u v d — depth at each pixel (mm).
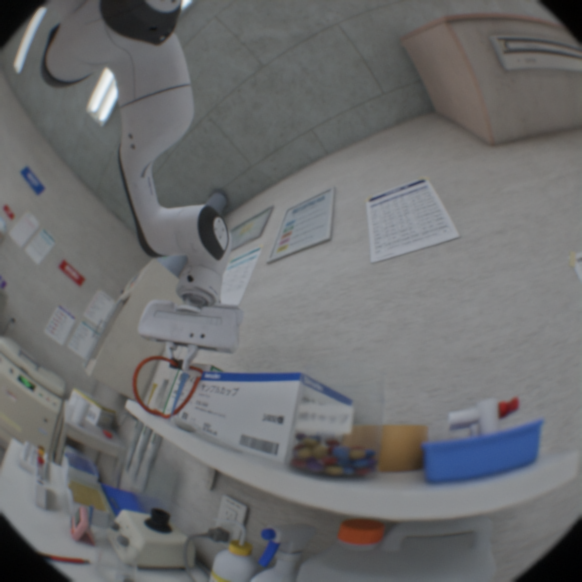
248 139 1207
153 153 263
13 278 892
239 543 175
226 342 364
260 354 533
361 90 877
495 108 364
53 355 1112
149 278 908
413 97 828
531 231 278
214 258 427
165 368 778
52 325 1171
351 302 472
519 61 180
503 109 351
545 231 253
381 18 524
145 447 422
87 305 1500
